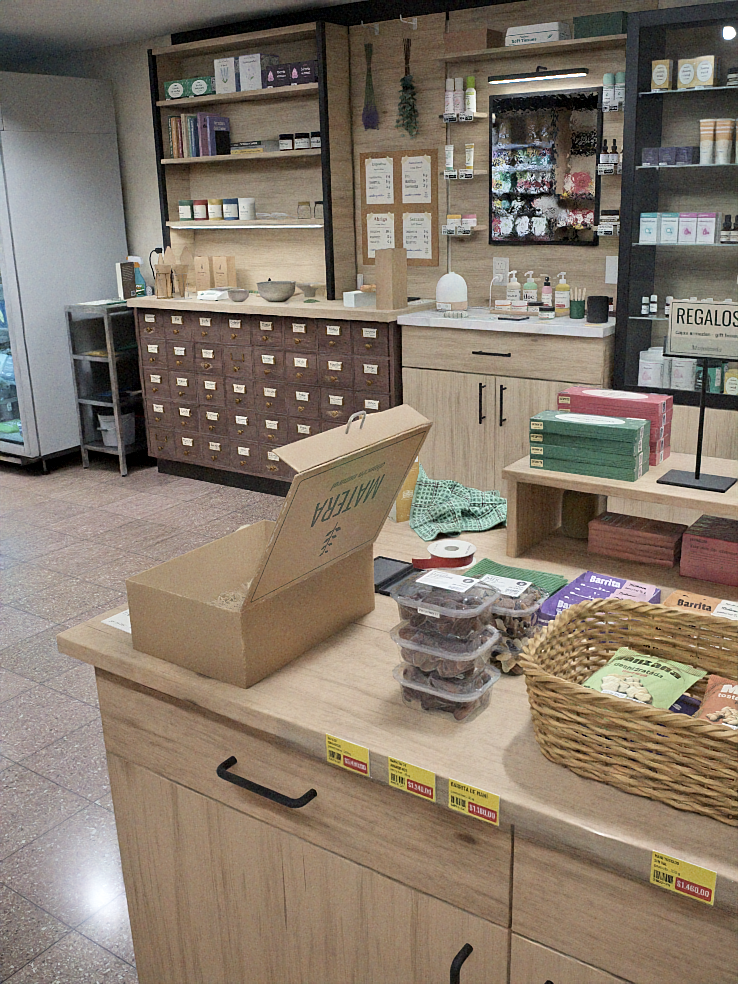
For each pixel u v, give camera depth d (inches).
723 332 56.92
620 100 140.68
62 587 144.93
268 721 47.34
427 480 73.41
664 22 124.41
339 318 162.12
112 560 155.25
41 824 89.47
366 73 168.23
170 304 184.48
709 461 64.91
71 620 133.40
